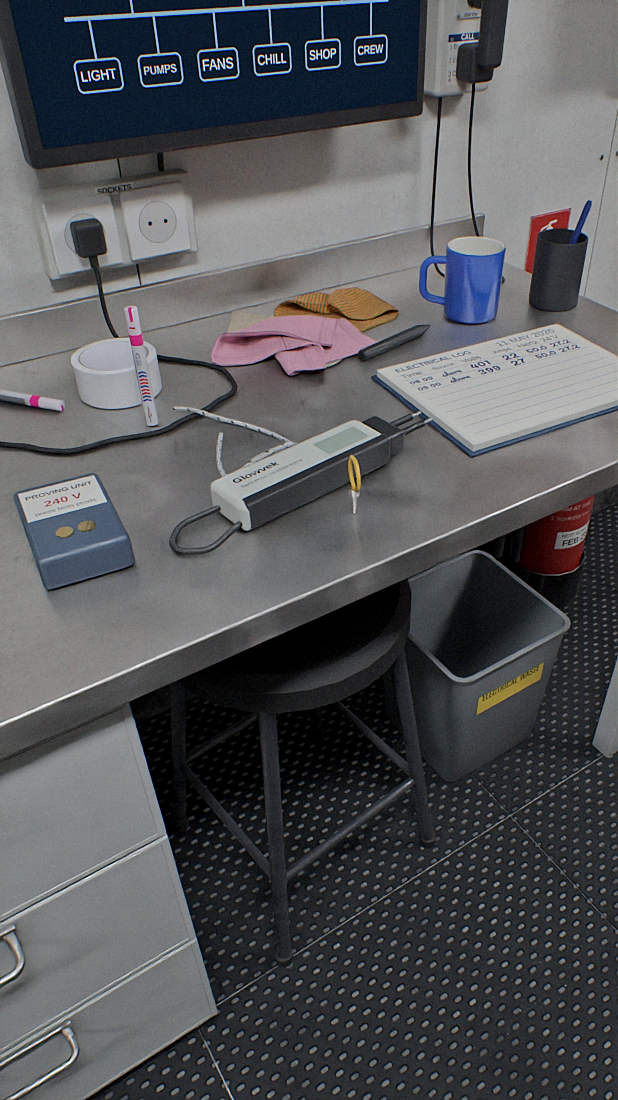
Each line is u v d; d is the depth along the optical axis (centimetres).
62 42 82.9
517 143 135.8
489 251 116.4
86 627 68.3
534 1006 119.6
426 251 133.9
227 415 96.1
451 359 105.1
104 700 64.9
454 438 91.8
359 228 127.5
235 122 96.9
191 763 152.5
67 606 70.3
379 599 102.0
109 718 69.4
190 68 90.9
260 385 101.9
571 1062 113.9
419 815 133.5
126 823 78.5
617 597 189.2
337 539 77.8
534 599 143.6
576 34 130.7
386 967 123.8
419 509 81.7
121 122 90.0
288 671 92.5
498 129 132.1
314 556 75.8
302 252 121.5
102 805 75.1
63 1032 91.5
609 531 208.8
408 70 105.7
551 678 169.6
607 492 212.5
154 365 97.7
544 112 135.5
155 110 91.2
